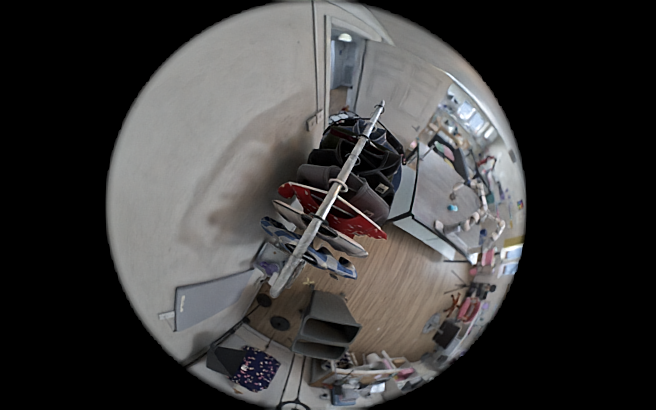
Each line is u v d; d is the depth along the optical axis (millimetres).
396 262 1596
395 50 365
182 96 93
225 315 767
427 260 1542
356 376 437
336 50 1669
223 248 544
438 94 536
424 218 990
